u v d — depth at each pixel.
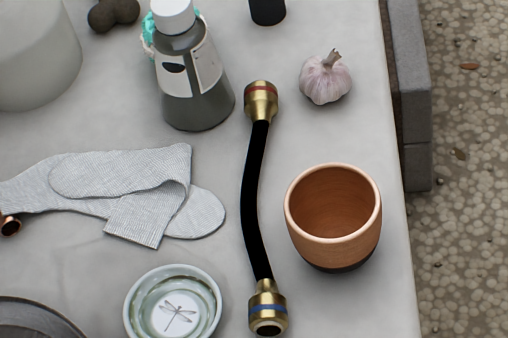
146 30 1.099
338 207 0.999
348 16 1.178
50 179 1.061
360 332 0.946
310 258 0.939
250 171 1.037
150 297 0.970
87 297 0.986
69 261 1.011
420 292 1.807
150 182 1.040
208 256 1.004
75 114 1.122
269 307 0.926
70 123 1.115
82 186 1.052
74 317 0.974
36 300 0.987
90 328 0.966
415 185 1.904
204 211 1.030
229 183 1.053
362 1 1.191
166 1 0.986
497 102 2.040
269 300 0.931
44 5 1.077
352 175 0.960
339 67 1.089
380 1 1.809
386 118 1.090
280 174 1.056
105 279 0.996
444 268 1.831
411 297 0.966
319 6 1.191
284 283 0.982
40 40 1.072
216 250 1.008
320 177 0.966
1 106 1.125
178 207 1.030
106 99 1.131
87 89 1.142
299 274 0.986
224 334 0.954
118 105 1.125
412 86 1.686
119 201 1.040
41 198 1.051
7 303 0.947
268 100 1.070
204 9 1.201
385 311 0.957
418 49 1.732
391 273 0.980
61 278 1.000
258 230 1.001
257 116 1.066
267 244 1.008
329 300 0.968
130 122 1.109
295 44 1.158
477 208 1.899
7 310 0.950
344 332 0.947
